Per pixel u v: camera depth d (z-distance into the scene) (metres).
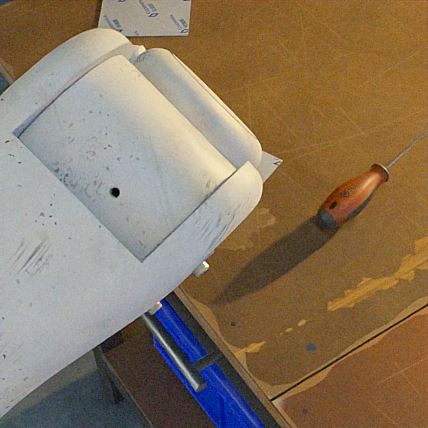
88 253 0.346
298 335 0.715
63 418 1.513
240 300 0.738
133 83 0.374
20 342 0.344
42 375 0.360
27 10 0.977
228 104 0.876
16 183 0.345
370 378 0.689
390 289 0.738
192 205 0.360
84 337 0.355
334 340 0.711
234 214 0.362
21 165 0.346
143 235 0.359
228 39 0.935
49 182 0.347
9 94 0.354
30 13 0.974
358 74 0.894
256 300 0.737
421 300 0.730
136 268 0.348
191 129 0.382
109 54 0.370
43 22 0.964
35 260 0.344
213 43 0.932
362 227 0.778
